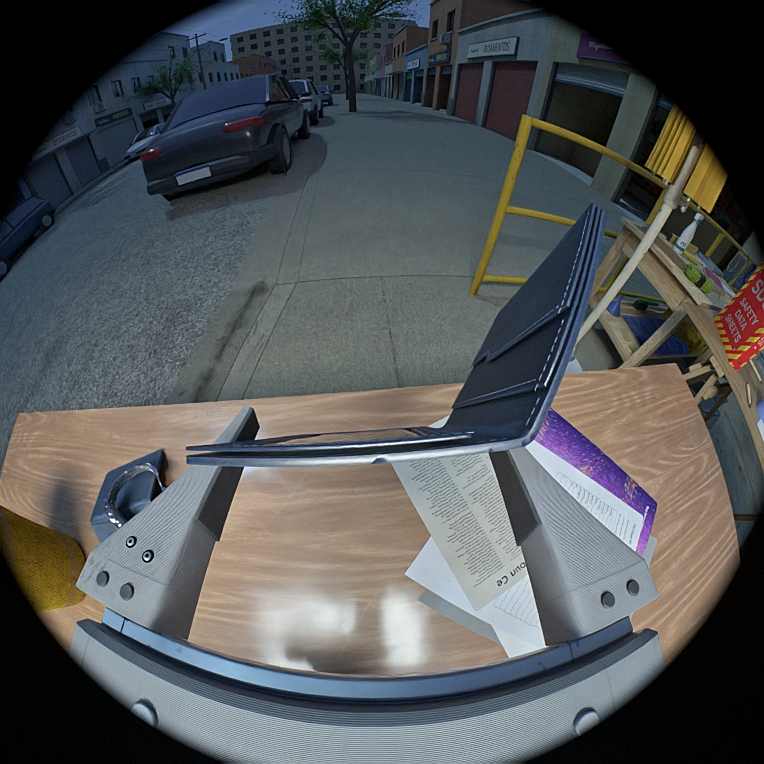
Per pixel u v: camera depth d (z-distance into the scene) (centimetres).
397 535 25.5
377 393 34.2
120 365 120.4
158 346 127.4
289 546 24.5
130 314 142.9
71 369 118.5
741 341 34.5
